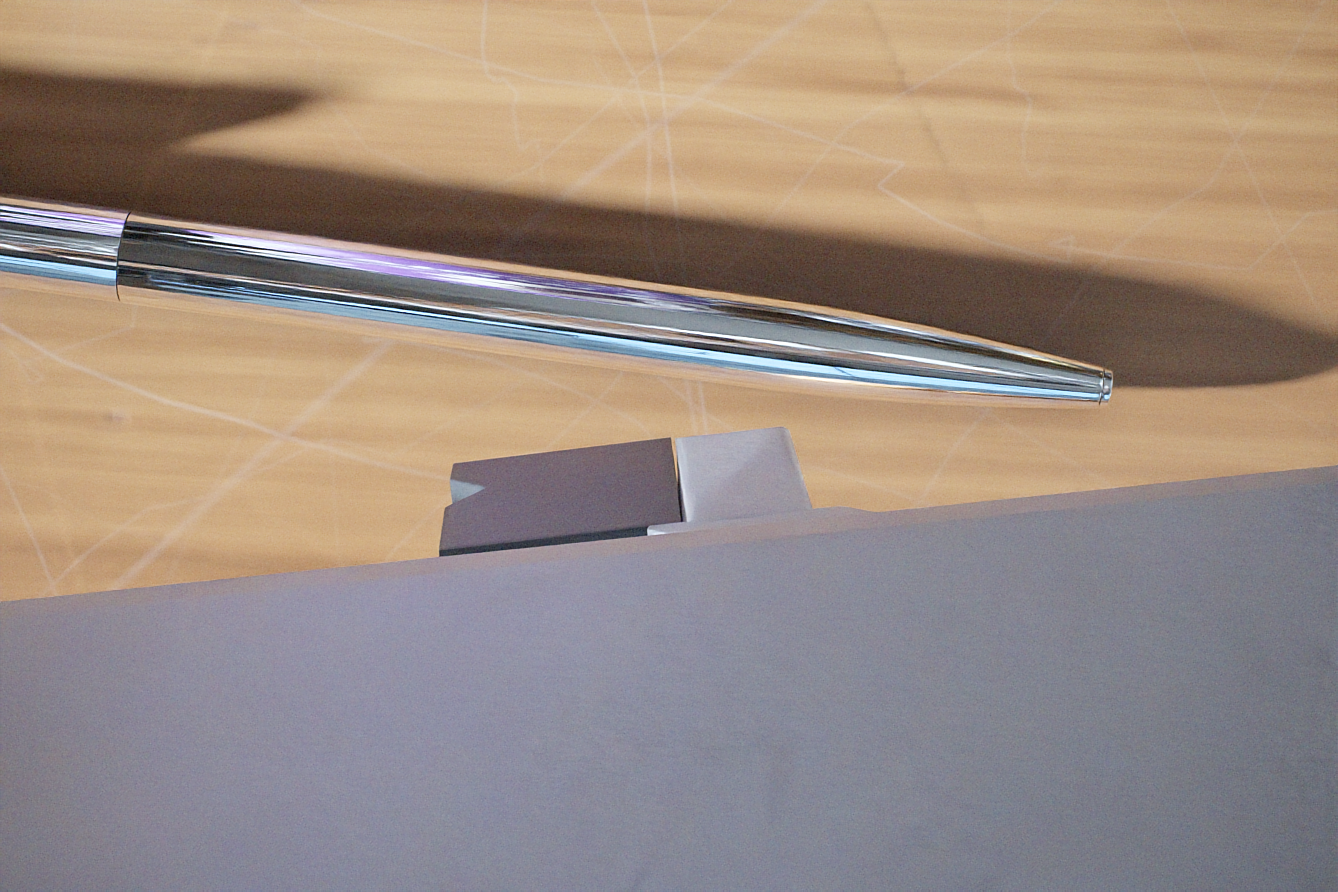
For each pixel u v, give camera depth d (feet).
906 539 0.256
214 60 0.822
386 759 0.217
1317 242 0.814
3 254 0.795
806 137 0.819
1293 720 0.207
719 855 0.194
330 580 0.263
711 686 0.225
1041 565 0.245
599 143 0.819
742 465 0.407
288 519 0.811
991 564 0.247
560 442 0.812
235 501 0.811
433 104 0.821
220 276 0.793
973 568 0.246
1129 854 0.188
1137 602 0.234
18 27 0.824
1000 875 0.187
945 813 0.197
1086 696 0.215
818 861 0.192
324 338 0.815
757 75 0.820
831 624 0.236
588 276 0.797
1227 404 0.811
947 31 0.821
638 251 0.816
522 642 0.239
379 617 0.249
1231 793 0.196
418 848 0.200
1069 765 0.203
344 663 0.239
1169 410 0.811
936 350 0.791
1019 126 0.818
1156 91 0.819
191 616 0.254
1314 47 0.819
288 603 0.255
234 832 0.206
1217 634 0.225
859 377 0.792
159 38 0.823
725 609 0.242
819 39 0.821
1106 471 0.809
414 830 0.203
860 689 0.221
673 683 0.227
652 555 0.258
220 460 0.812
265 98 0.821
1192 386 0.811
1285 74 0.819
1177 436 0.810
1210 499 0.258
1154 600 0.234
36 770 0.222
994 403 0.797
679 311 0.791
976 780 0.202
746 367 0.792
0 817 0.213
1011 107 0.819
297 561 0.810
